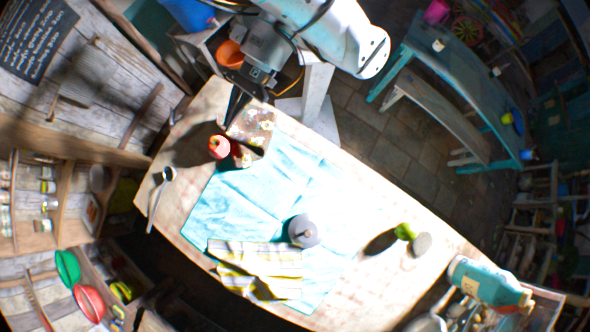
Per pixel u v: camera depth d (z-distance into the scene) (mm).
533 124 1424
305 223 425
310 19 176
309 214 434
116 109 807
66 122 475
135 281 932
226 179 450
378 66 269
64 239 475
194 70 1338
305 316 401
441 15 667
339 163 466
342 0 161
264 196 448
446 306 400
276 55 284
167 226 427
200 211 436
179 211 435
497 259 1196
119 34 542
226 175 452
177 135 466
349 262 427
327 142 473
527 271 719
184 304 1039
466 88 712
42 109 286
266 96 342
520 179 1334
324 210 446
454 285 388
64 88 359
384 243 438
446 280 418
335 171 462
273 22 242
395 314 402
